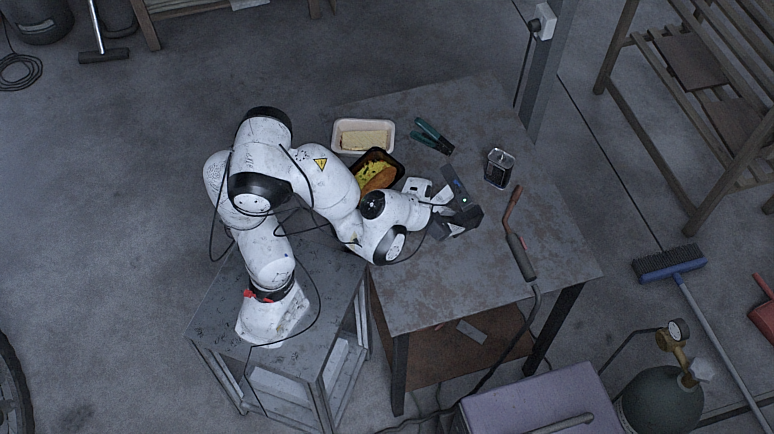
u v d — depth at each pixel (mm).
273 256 1472
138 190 2942
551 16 1869
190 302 2649
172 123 3152
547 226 1854
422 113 2077
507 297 1735
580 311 2639
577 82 3312
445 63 3378
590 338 2577
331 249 1921
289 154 1243
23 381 2323
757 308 2588
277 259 1472
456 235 1805
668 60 2883
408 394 2453
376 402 2437
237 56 3396
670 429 1590
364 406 2428
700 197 2940
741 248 2800
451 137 2025
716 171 3018
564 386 1597
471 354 2323
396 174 1914
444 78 3321
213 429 2380
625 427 1714
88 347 2545
